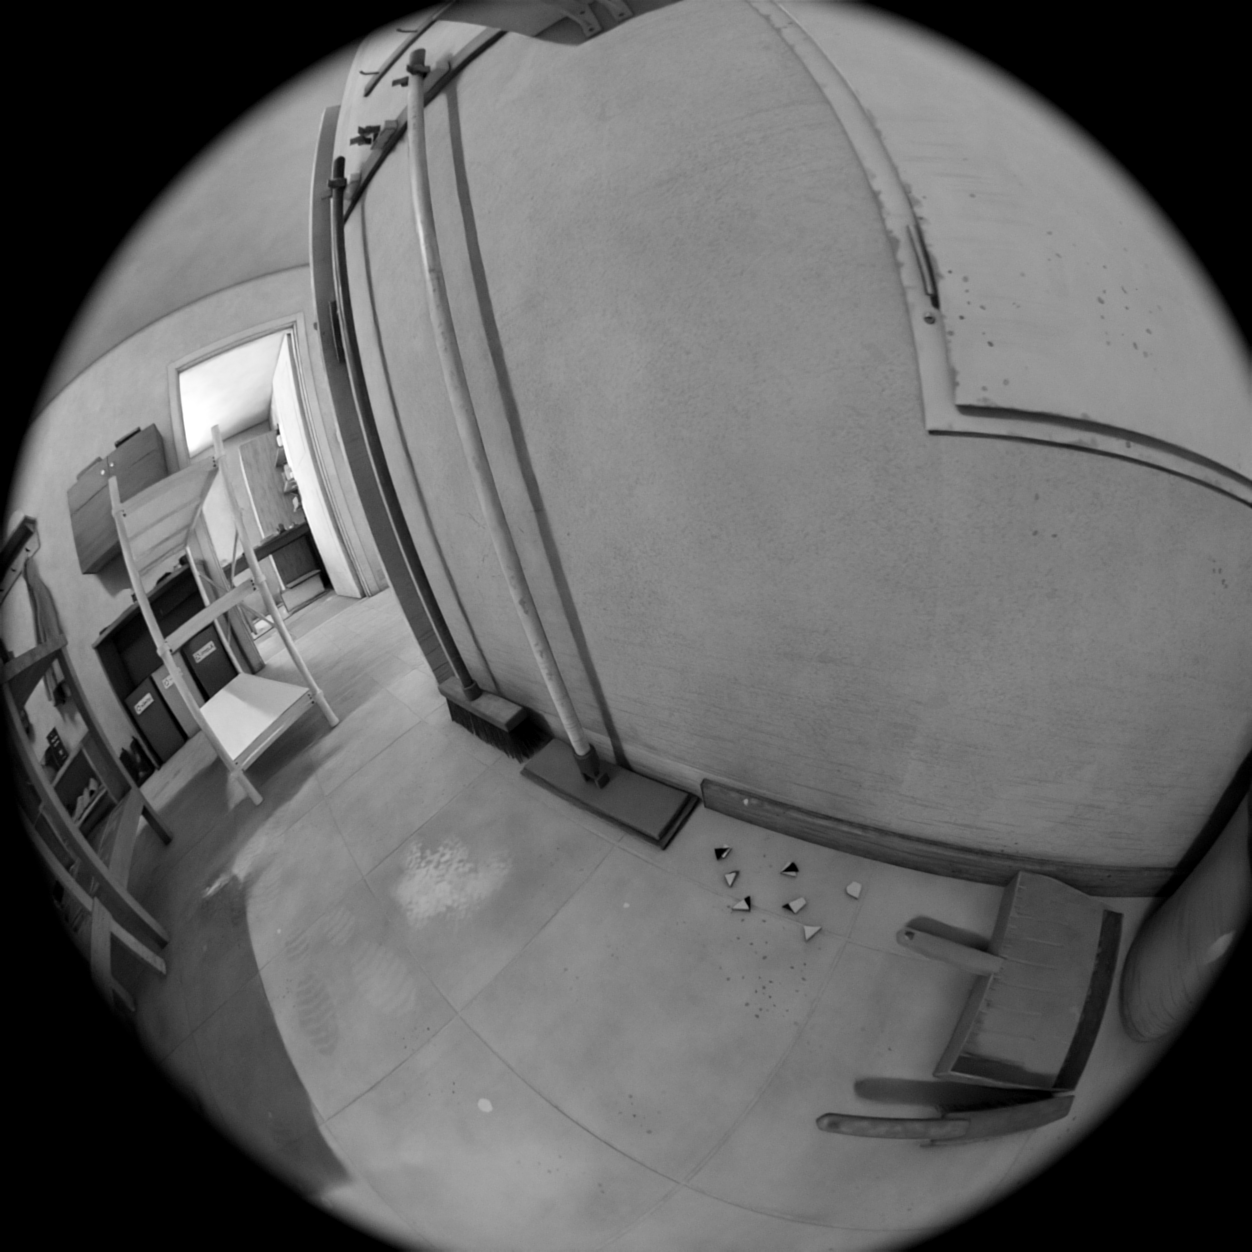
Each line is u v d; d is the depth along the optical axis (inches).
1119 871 7.68
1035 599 8.34
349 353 17.84
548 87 5.23
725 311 9.55
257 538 147.15
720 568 14.56
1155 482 4.25
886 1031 9.24
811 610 13.25
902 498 9.70
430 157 9.12
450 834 23.61
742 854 19.23
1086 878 8.95
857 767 15.27
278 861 21.22
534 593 22.23
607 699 23.30
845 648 13.15
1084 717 8.26
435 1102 7.95
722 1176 5.13
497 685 32.32
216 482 118.98
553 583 20.74
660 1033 11.77
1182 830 4.95
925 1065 7.07
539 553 20.18
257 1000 9.67
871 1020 9.95
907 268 6.06
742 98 4.29
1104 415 4.54
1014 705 9.99
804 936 14.45
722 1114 7.93
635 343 11.62
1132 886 6.92
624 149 7.03
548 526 18.75
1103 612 6.88
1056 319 4.18
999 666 9.89
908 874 15.29
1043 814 10.39
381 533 32.98
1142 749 6.66
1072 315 3.78
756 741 17.99
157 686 39.70
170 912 12.37
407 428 22.04
